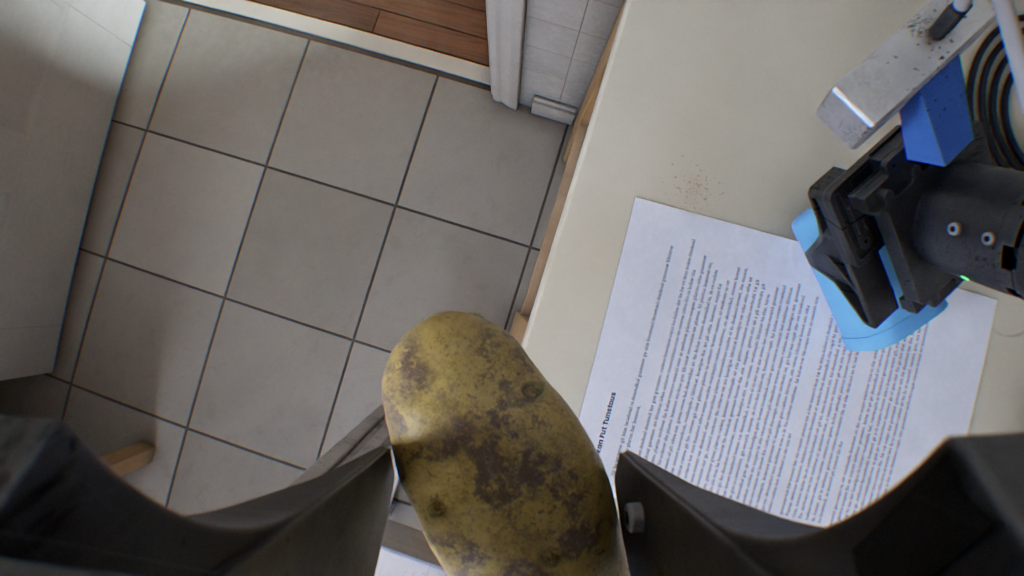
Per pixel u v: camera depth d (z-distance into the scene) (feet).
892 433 1.415
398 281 4.391
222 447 4.365
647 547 0.392
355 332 4.388
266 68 4.439
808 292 1.425
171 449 4.367
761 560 0.234
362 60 4.436
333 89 4.432
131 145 4.430
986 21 0.789
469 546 0.436
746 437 1.417
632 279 1.429
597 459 0.474
